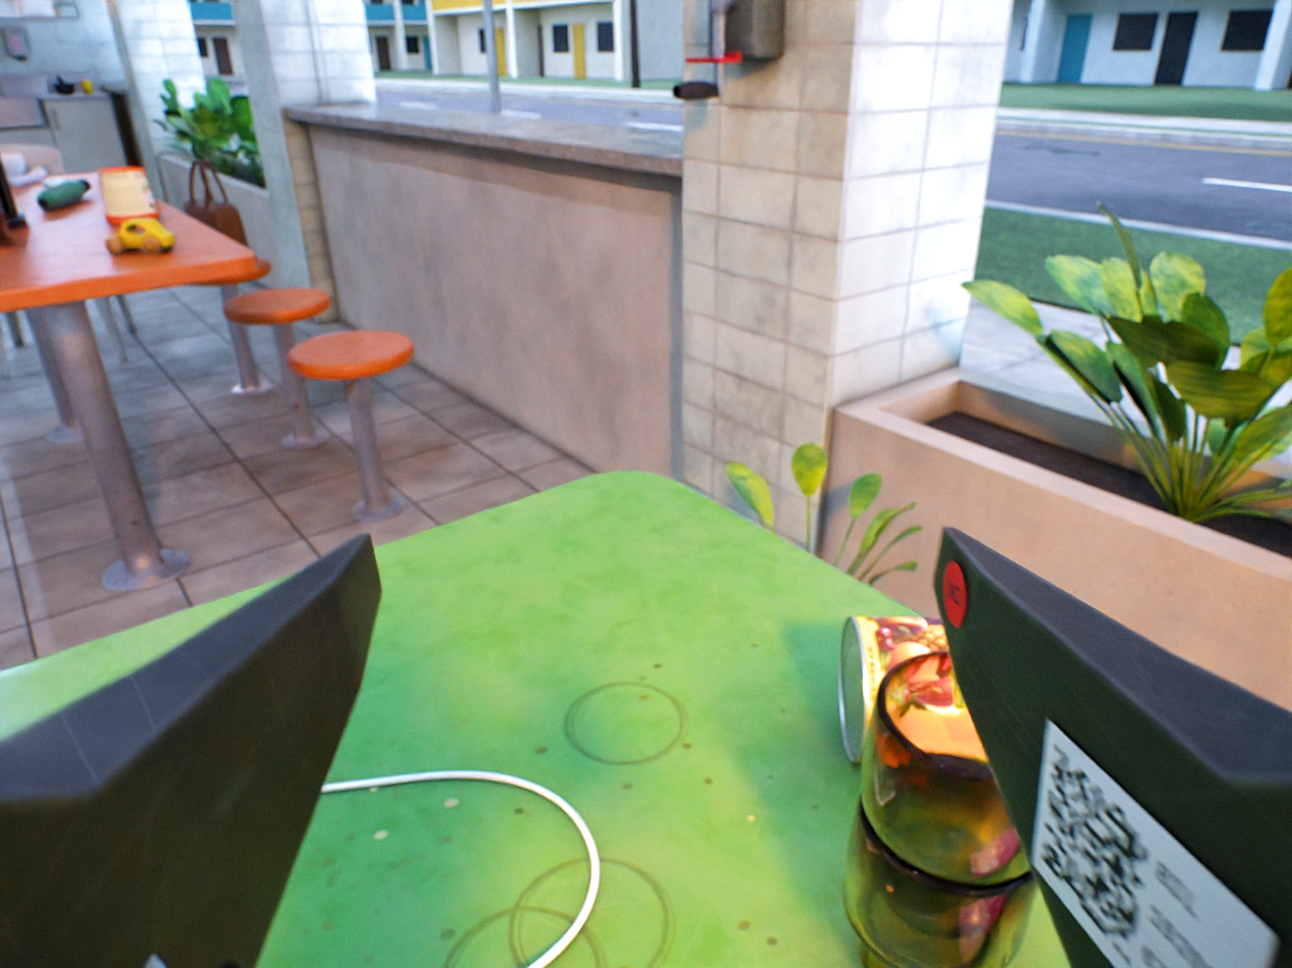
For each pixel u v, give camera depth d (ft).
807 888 1.321
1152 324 3.858
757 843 1.397
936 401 5.685
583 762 1.560
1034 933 1.248
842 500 5.477
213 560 6.957
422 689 1.741
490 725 1.647
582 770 1.543
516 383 9.108
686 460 6.567
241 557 6.996
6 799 0.211
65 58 21.564
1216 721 0.260
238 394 10.294
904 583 5.262
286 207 12.575
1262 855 0.225
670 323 6.771
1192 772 0.248
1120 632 0.312
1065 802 0.311
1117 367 4.286
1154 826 0.265
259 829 0.316
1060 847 0.317
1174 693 0.275
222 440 9.112
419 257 10.149
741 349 5.730
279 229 13.155
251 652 0.304
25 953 0.215
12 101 20.086
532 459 8.625
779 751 1.581
